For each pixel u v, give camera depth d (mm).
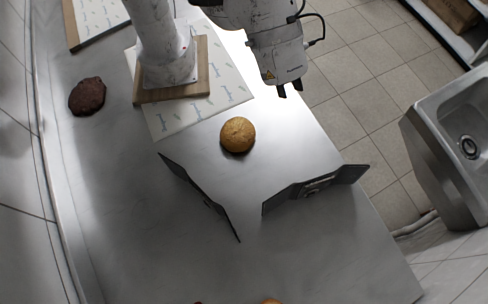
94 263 514
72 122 636
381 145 1568
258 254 519
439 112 751
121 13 753
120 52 712
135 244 528
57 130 629
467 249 542
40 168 504
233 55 692
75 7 782
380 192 1467
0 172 370
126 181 577
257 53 373
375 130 1604
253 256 518
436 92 698
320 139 602
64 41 745
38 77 618
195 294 493
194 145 604
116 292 493
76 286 432
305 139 603
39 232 411
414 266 703
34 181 463
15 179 405
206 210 552
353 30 1903
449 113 813
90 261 511
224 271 508
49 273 385
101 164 593
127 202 560
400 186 1475
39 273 361
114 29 742
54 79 690
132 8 459
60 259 435
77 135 622
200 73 658
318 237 527
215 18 371
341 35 1884
